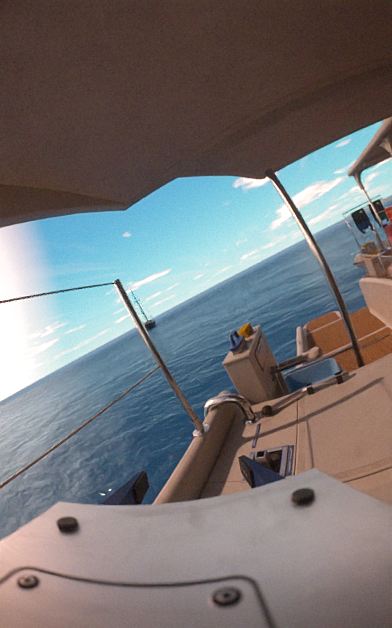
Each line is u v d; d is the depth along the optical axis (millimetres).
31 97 287
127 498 86
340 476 371
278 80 528
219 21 257
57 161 536
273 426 716
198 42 318
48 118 373
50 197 626
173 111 566
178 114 589
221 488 541
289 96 635
